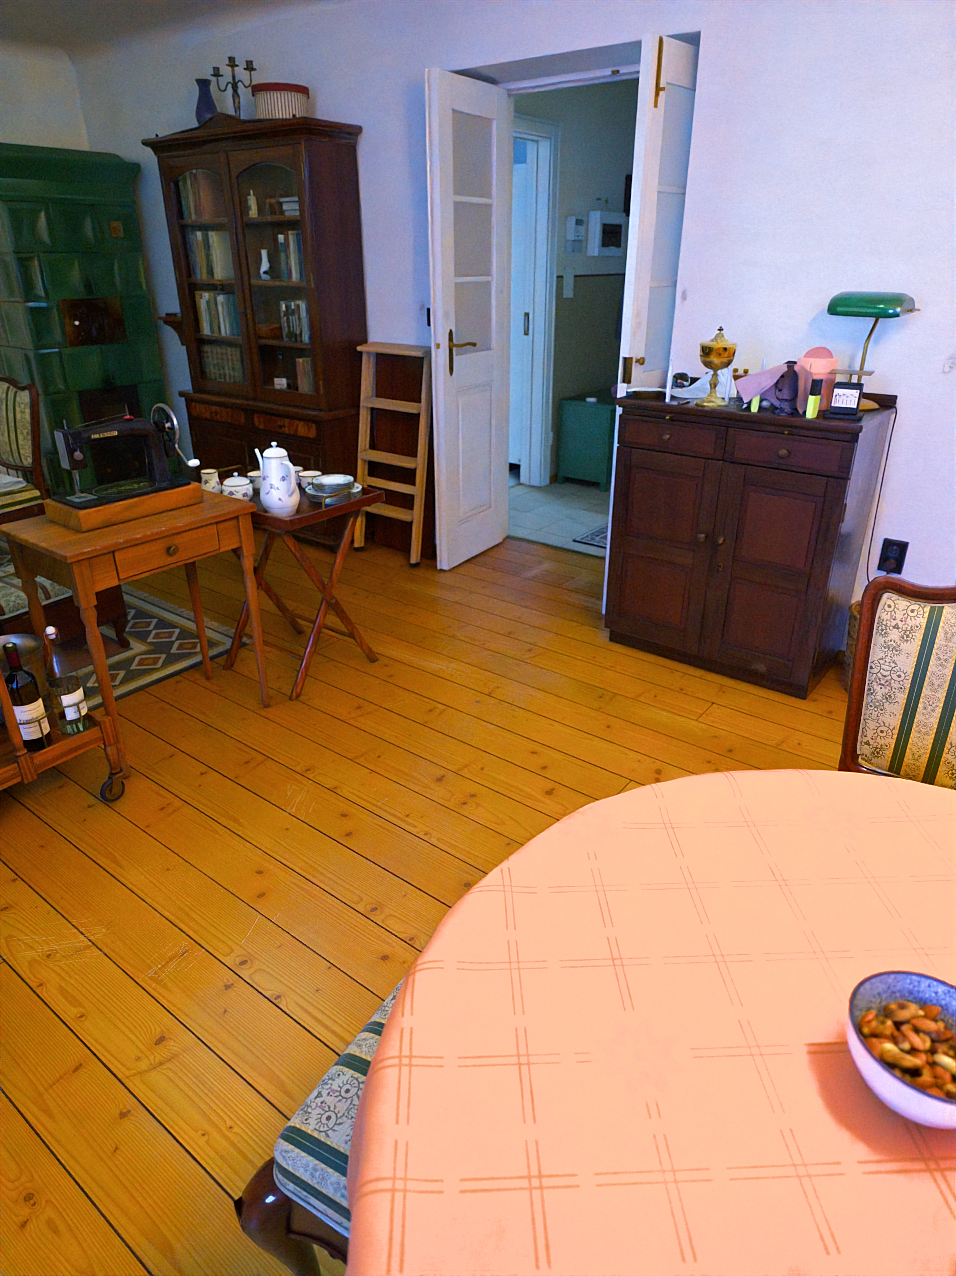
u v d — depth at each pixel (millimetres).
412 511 3965
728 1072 705
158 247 4749
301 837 2150
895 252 2527
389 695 2842
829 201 2589
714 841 982
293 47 3663
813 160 2577
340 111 3626
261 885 1987
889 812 1030
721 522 2731
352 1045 1080
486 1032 741
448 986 783
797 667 2744
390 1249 575
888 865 943
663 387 3017
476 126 3372
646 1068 708
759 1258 574
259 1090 1500
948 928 855
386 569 3978
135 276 4712
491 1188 617
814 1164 634
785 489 2562
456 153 3304
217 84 3787
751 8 2539
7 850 2103
